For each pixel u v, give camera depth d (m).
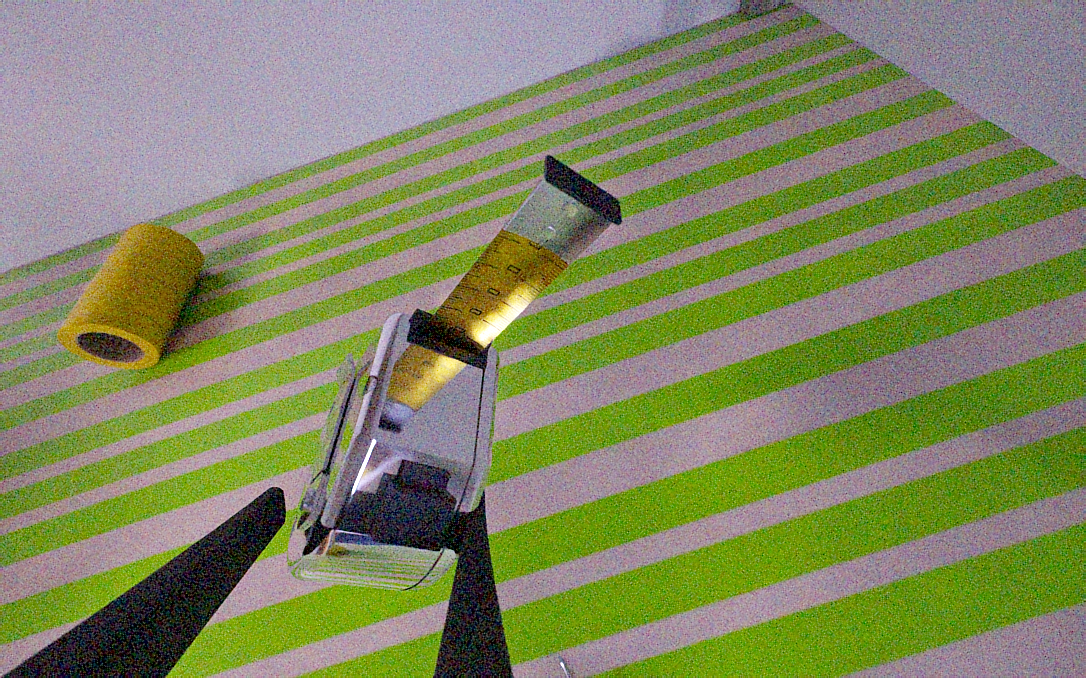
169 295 0.490
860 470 0.287
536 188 0.094
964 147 0.415
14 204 0.610
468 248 0.483
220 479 0.388
